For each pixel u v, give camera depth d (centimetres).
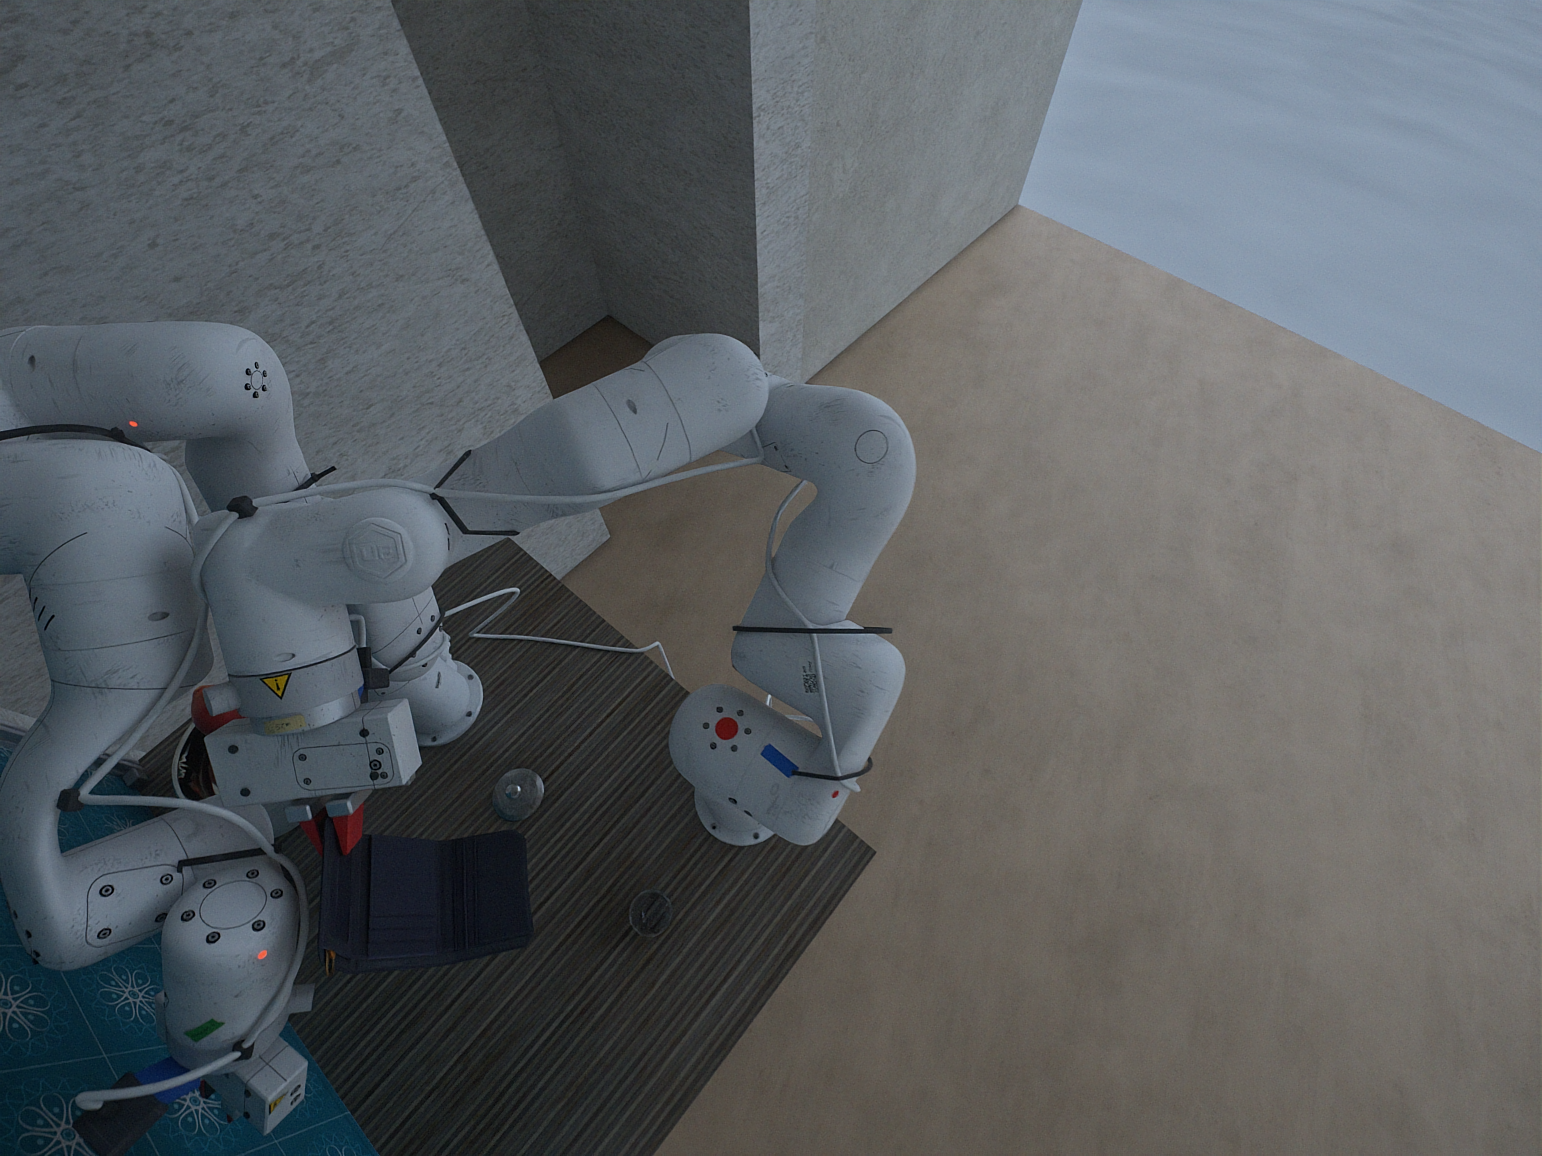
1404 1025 138.4
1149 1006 142.2
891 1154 131.5
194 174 81.5
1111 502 205.3
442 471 52.2
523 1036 74.3
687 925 79.3
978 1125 133.3
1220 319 243.0
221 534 39.2
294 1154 60.7
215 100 78.8
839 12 141.3
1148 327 241.7
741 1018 74.6
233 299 93.0
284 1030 73.6
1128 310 246.3
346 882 47.5
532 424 48.2
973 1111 134.4
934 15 165.2
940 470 212.9
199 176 82.0
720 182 161.9
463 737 91.2
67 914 38.8
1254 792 162.8
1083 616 187.1
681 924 79.4
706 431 48.8
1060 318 245.1
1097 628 185.2
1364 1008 140.3
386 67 89.9
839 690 55.5
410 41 153.0
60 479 37.9
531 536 175.6
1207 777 165.0
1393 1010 139.8
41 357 42.9
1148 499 205.5
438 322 119.1
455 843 58.3
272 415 52.3
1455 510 200.5
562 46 167.7
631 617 191.0
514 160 189.4
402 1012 75.7
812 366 229.7
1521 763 163.7
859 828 161.8
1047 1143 131.5
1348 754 166.4
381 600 42.5
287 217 91.9
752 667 58.8
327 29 82.7
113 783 85.4
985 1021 141.9
